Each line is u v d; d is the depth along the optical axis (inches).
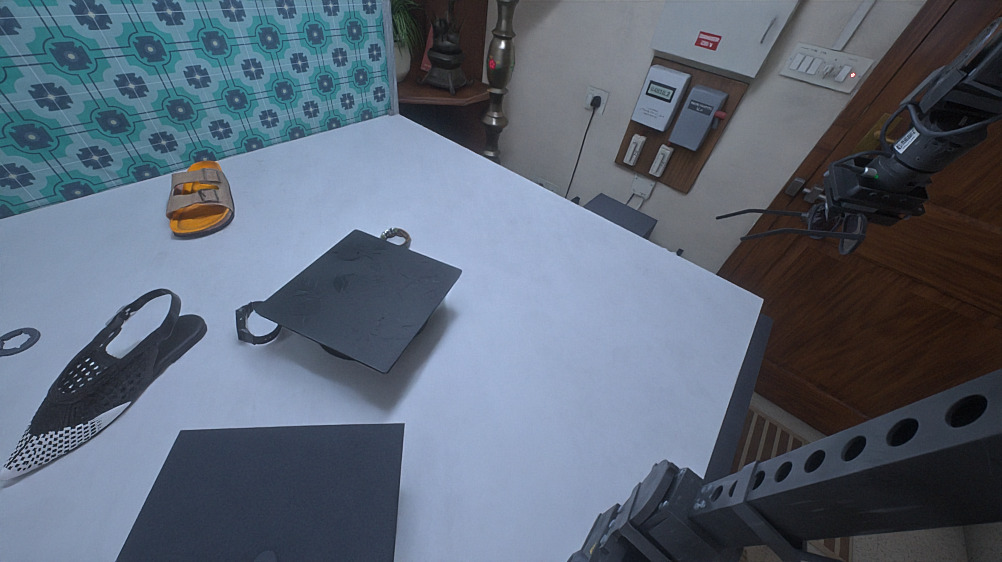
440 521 17.75
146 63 30.09
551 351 25.71
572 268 32.36
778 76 44.77
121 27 28.05
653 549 13.08
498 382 23.48
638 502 14.11
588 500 19.21
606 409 23.05
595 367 25.20
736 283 59.27
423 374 23.24
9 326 22.17
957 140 15.22
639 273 33.00
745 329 29.57
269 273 27.68
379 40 44.53
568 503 18.99
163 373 21.27
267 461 15.00
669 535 12.49
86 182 30.99
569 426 21.96
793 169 48.35
